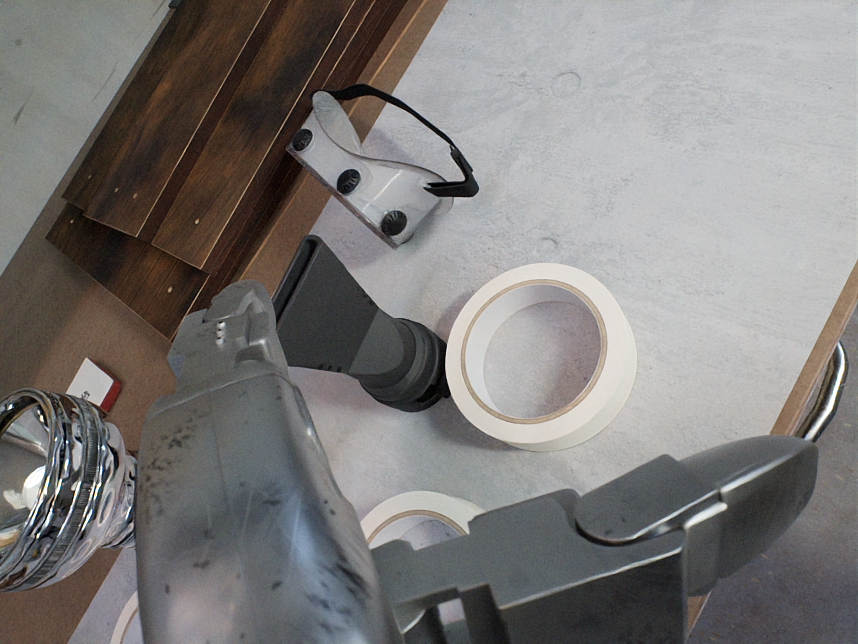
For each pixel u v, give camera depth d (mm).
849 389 911
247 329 162
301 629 82
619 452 289
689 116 336
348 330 297
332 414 392
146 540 92
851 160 282
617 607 99
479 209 391
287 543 91
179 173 505
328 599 85
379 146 466
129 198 524
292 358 272
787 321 272
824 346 262
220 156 497
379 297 408
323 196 483
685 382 285
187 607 85
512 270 329
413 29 502
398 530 325
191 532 92
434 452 342
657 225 322
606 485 114
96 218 544
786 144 301
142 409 505
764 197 297
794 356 265
